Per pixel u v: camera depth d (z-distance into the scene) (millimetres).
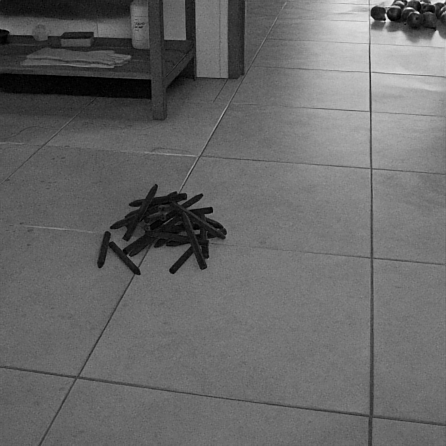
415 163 1616
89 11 2214
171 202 1286
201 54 2209
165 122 1872
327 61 2412
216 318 1084
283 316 1088
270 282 1174
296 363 987
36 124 1870
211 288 1159
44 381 955
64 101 2042
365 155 1661
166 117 1904
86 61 1915
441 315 1085
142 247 1255
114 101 2036
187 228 1242
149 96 2074
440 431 864
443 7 2971
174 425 880
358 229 1336
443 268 1208
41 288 1161
